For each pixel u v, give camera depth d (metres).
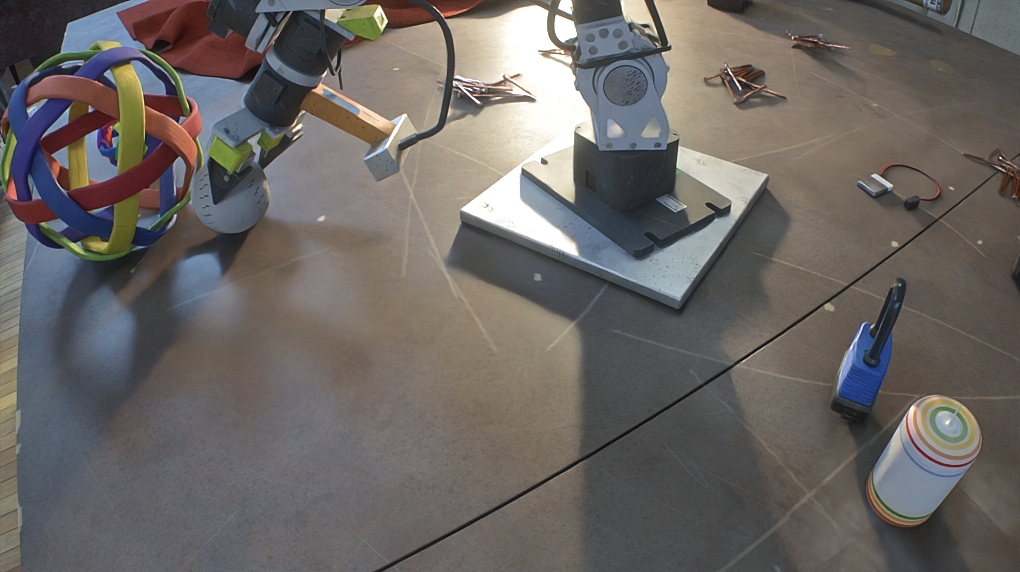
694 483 0.403
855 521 0.368
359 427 0.451
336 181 0.705
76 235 0.615
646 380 0.472
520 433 0.442
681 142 0.737
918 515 0.344
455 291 0.557
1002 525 0.345
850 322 0.503
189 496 0.406
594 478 0.411
